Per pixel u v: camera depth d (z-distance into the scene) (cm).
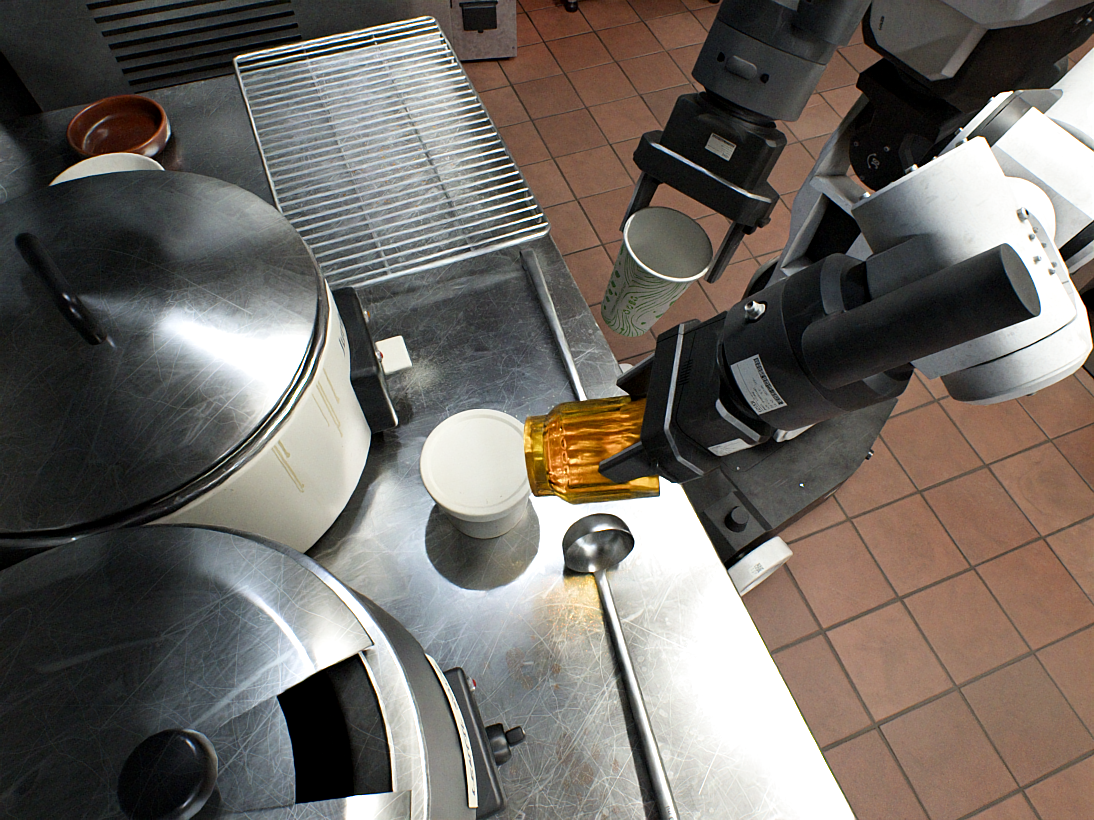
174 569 36.6
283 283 60.0
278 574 37.4
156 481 51.1
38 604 35.3
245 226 62.9
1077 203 49.2
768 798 63.8
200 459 52.1
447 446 69.9
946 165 32.1
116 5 110.4
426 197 97.3
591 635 70.8
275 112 105.6
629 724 66.7
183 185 65.8
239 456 54.2
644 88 253.7
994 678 152.4
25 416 51.3
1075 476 177.7
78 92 118.8
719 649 70.4
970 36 69.6
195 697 32.6
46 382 52.0
